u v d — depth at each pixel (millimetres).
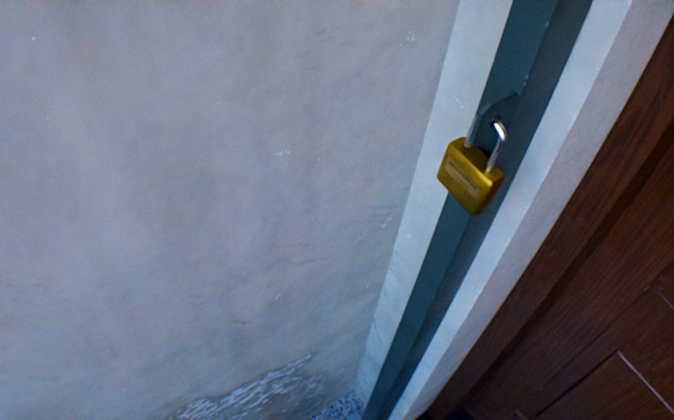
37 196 332
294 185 516
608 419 831
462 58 501
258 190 486
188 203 438
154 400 658
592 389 838
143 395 629
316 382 1041
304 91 430
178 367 634
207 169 424
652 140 478
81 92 302
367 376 1150
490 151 447
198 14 317
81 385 526
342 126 497
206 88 365
